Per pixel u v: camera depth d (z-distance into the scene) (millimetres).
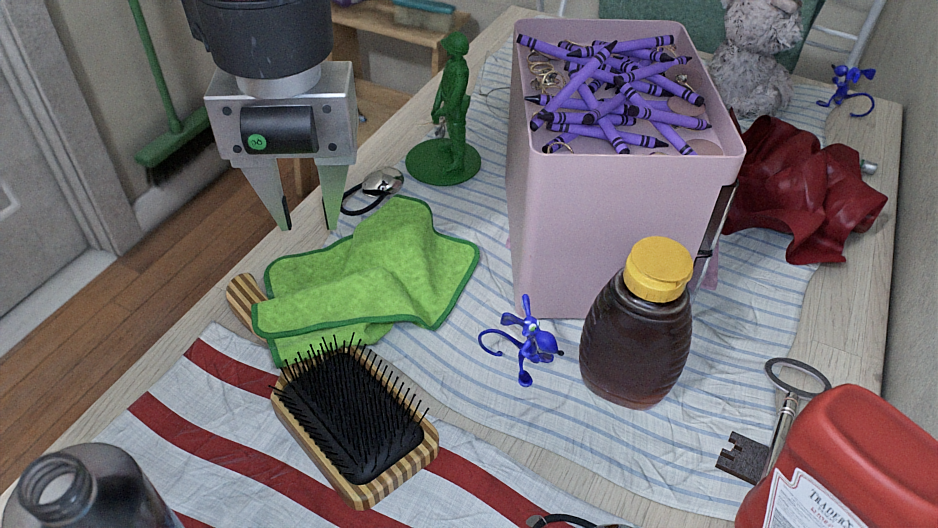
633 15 1067
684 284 433
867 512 316
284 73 418
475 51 913
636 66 545
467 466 488
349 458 465
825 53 1463
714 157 455
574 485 480
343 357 521
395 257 602
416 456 473
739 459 485
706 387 538
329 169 510
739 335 575
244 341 564
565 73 571
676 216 494
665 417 518
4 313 1660
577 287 551
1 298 1638
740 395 532
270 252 640
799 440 341
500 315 588
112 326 1655
